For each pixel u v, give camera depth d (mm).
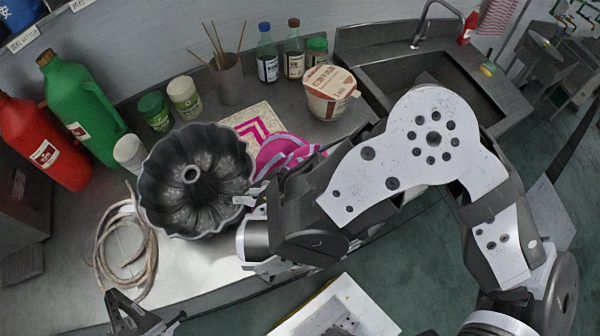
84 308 409
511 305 150
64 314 390
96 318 403
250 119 660
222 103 688
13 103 296
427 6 676
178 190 553
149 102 566
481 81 791
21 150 342
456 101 118
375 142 151
